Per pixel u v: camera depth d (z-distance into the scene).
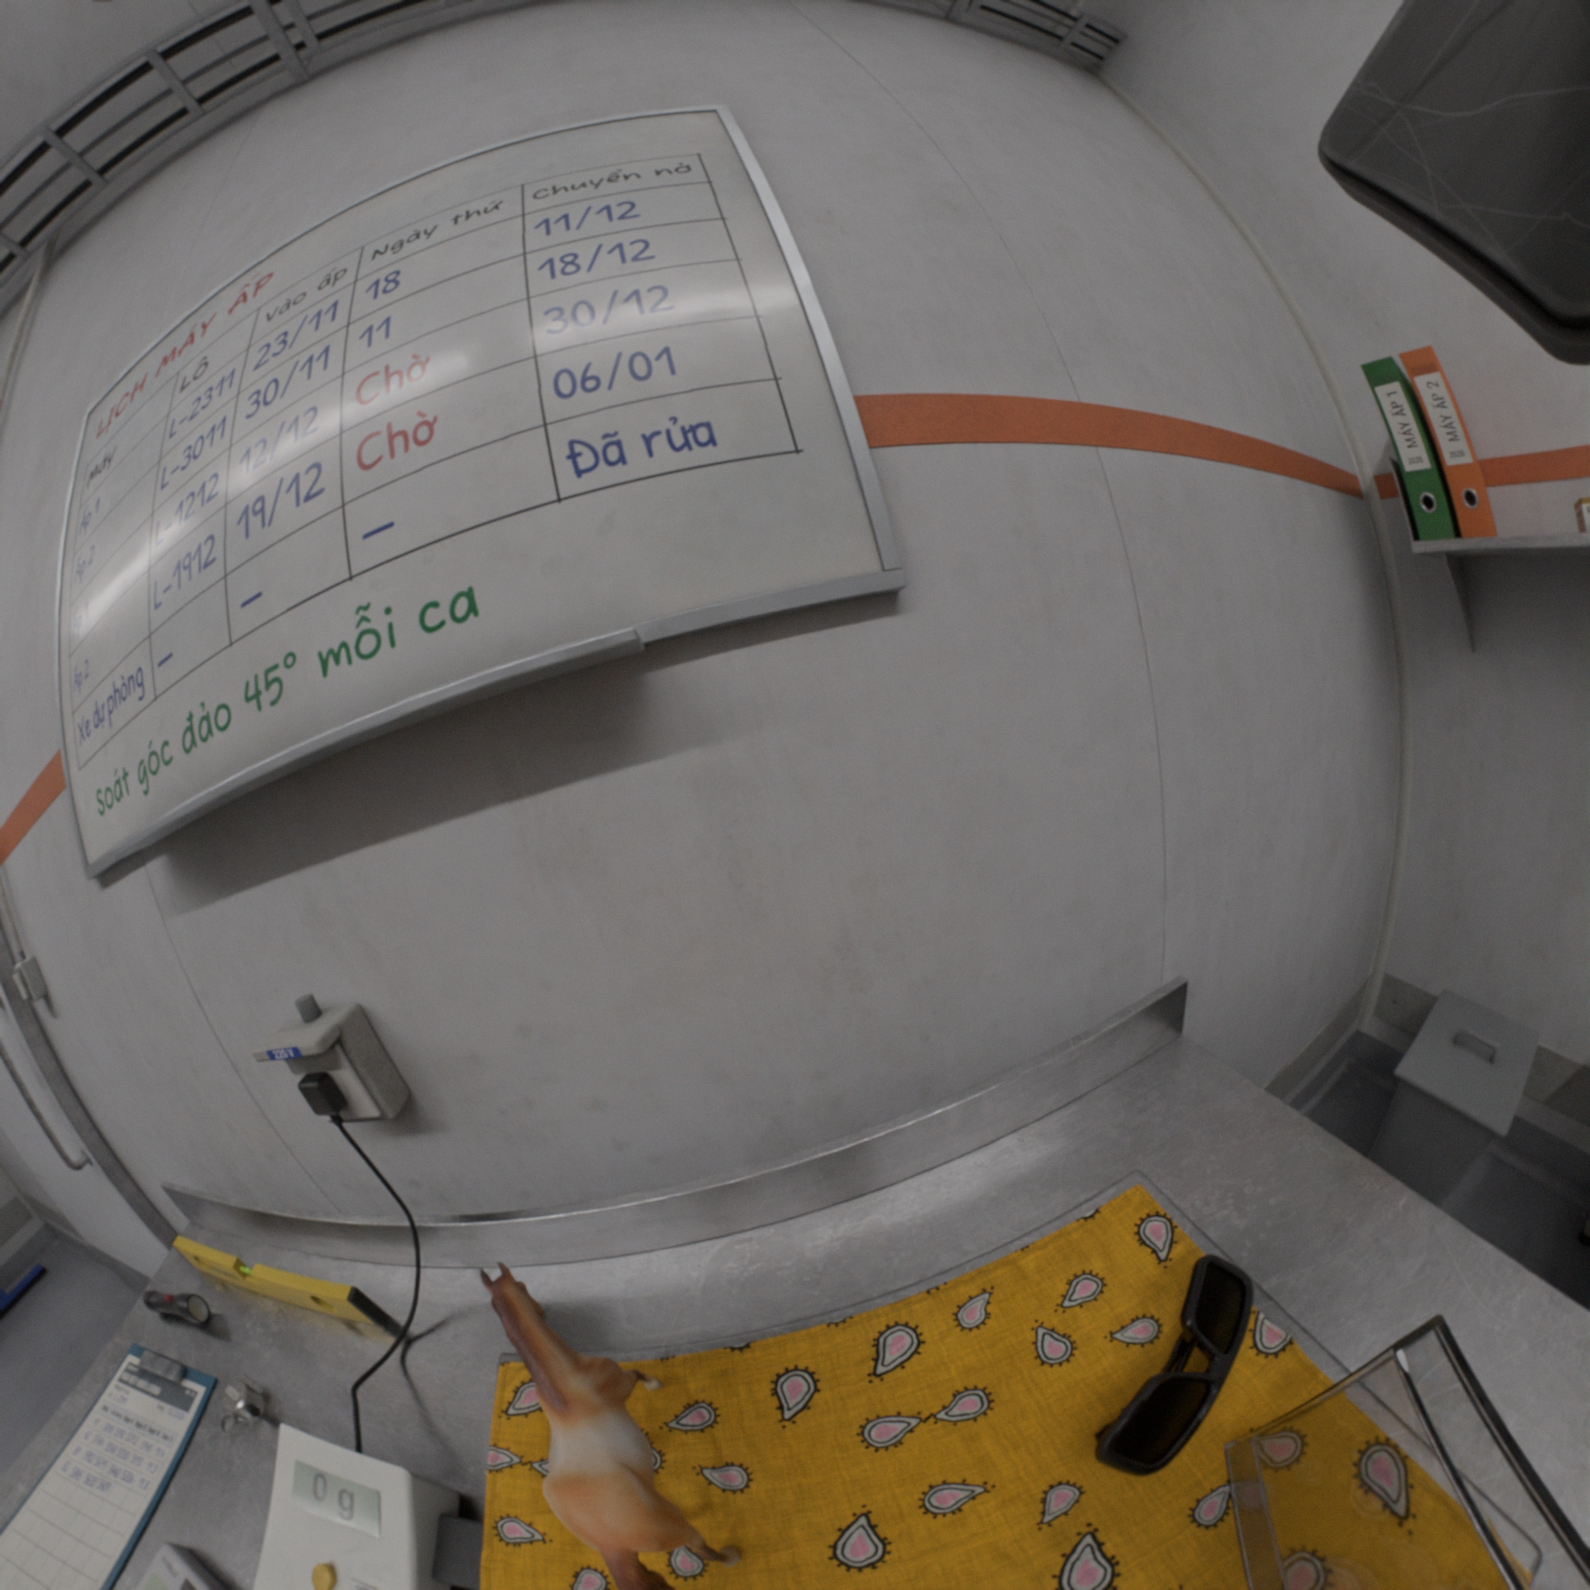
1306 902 0.640
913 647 0.435
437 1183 0.427
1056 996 0.532
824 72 0.261
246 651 0.302
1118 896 0.527
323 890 0.365
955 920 0.486
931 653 0.439
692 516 0.368
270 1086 0.370
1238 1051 0.663
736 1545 0.077
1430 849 0.630
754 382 0.356
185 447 0.227
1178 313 0.431
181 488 0.240
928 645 0.437
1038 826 0.488
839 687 0.428
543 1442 0.144
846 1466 0.136
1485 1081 0.266
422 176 0.210
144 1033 0.312
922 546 0.422
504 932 0.405
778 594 0.387
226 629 0.292
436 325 0.286
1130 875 0.526
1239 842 0.566
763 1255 0.376
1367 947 0.767
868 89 0.282
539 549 0.349
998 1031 0.523
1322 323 0.419
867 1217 0.398
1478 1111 0.240
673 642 0.397
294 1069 0.325
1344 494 0.550
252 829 0.340
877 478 0.386
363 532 0.314
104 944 0.284
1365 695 0.616
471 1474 0.114
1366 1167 0.203
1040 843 0.492
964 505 0.423
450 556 0.335
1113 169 0.363
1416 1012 0.643
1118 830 0.512
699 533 0.371
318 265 0.215
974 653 0.447
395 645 0.337
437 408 0.307
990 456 0.419
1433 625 0.523
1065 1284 0.228
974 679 0.450
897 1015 0.492
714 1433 0.168
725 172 0.297
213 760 0.307
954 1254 0.335
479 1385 0.218
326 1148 0.393
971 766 0.463
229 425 0.243
